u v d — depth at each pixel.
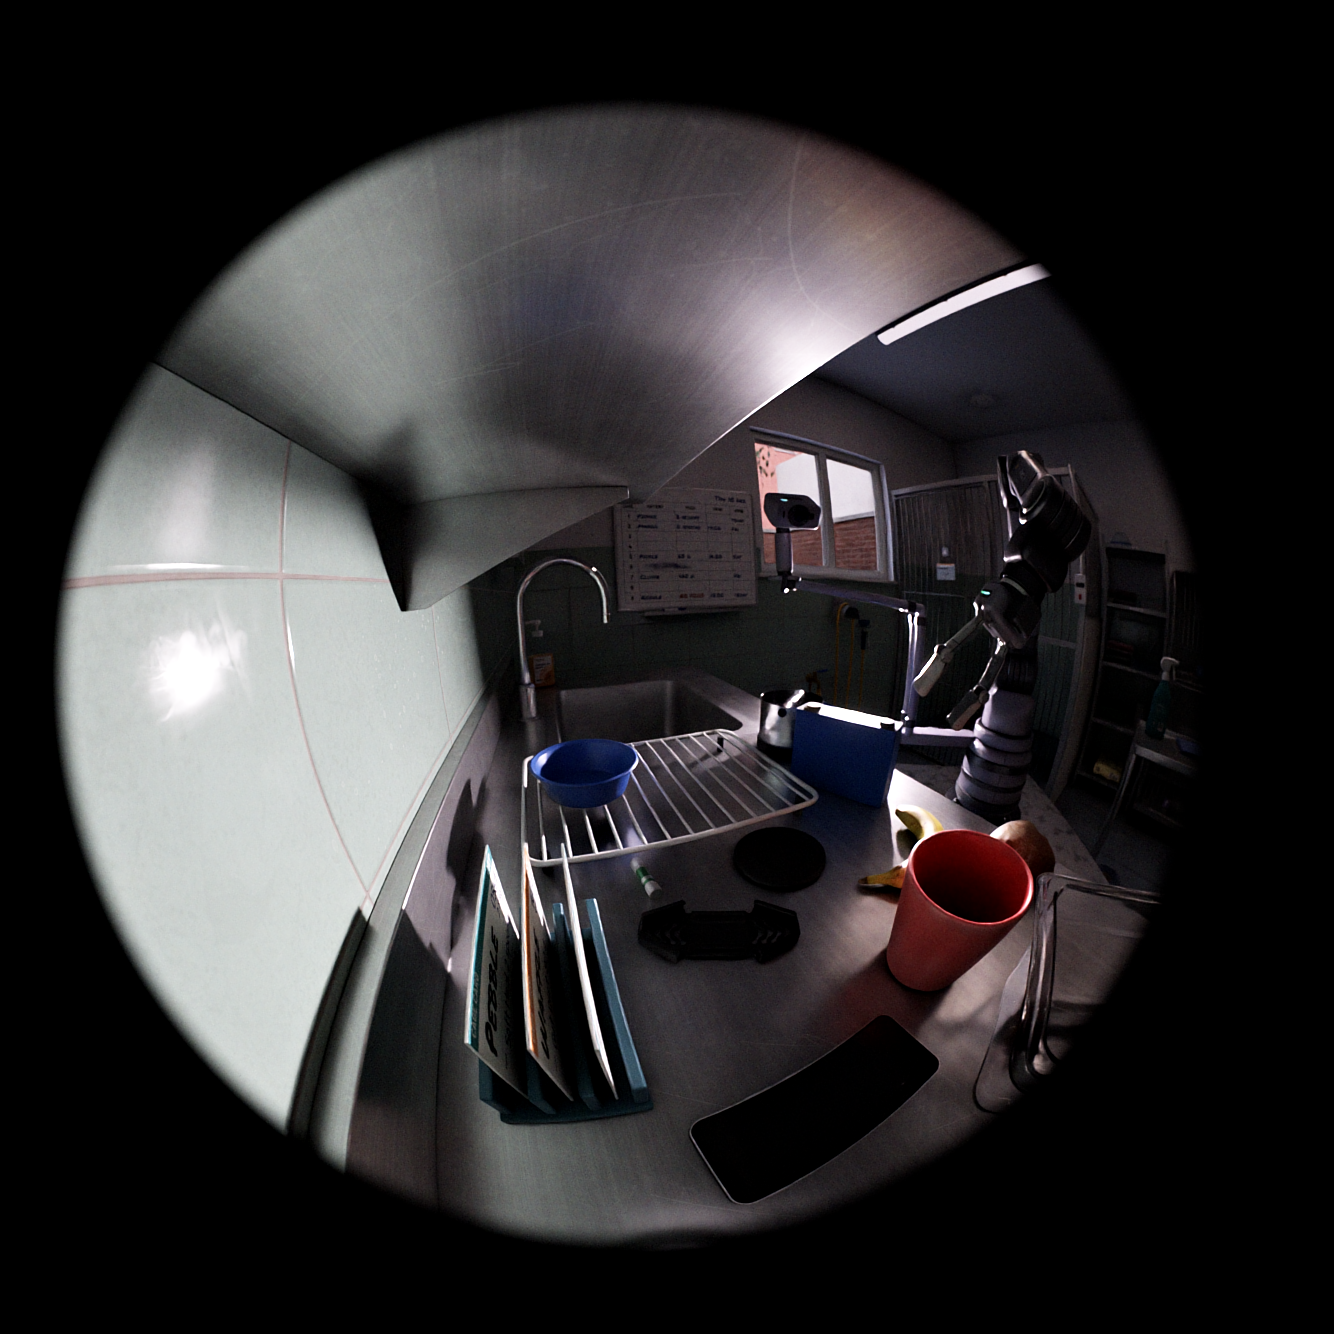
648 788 0.518
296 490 0.132
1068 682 1.486
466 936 0.251
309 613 0.161
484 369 0.119
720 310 0.088
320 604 0.173
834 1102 0.083
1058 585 0.147
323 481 0.159
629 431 0.212
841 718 0.433
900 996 0.148
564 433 0.207
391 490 0.250
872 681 2.348
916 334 0.995
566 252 0.057
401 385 0.112
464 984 0.200
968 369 1.065
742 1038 0.156
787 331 0.095
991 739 0.466
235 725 0.094
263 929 0.074
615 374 0.139
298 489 0.134
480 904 0.172
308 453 0.135
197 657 0.072
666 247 0.057
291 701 0.140
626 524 1.759
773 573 1.974
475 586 0.719
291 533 0.135
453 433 0.178
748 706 0.850
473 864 0.352
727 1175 0.052
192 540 0.063
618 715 1.123
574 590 1.785
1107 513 0.840
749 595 1.978
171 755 0.053
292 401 0.084
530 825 0.433
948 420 1.793
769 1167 0.051
